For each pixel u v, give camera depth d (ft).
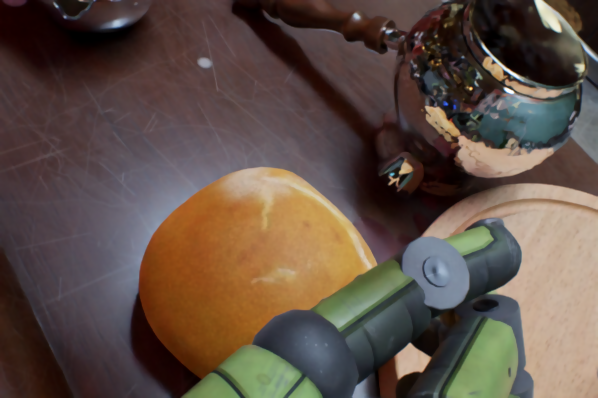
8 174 0.860
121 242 0.851
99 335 0.771
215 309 0.673
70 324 0.768
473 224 0.464
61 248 0.821
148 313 0.722
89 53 1.027
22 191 0.852
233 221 0.705
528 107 0.816
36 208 0.843
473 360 0.393
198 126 1.005
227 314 0.670
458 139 0.847
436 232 0.923
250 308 0.667
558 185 1.174
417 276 0.401
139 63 1.046
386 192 1.040
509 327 0.439
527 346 0.854
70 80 0.984
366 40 1.013
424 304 0.394
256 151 1.010
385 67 1.226
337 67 1.185
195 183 0.941
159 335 0.719
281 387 0.324
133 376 0.755
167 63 1.065
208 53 1.107
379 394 0.832
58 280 0.796
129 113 0.980
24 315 0.726
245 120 1.042
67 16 0.898
